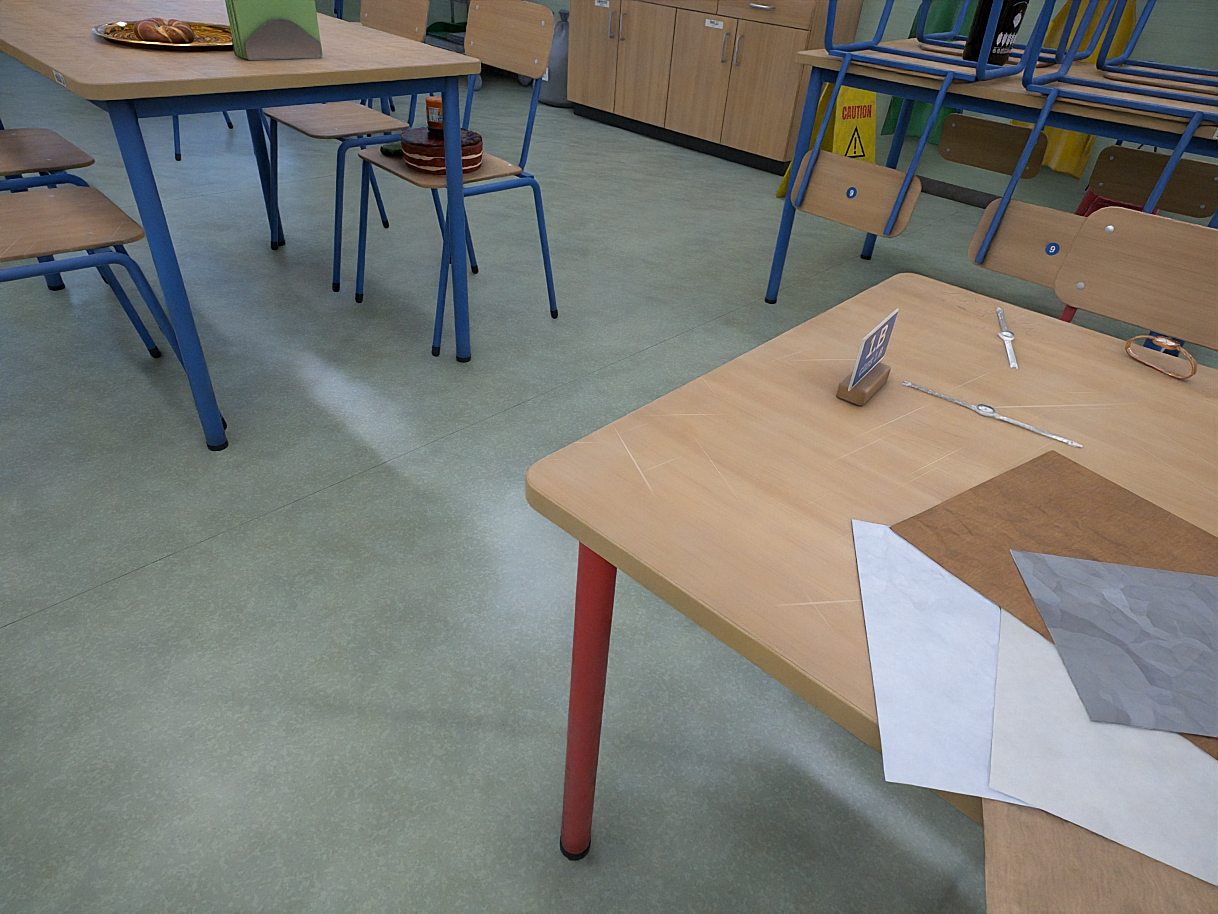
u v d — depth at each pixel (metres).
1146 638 0.580
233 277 2.502
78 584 1.397
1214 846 0.452
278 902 0.990
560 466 0.711
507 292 2.570
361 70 1.553
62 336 2.111
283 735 1.179
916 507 0.700
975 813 0.479
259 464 1.716
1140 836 0.453
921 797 1.172
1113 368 0.961
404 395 1.996
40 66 1.375
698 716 1.258
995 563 0.639
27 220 1.557
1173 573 0.644
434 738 1.191
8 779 1.099
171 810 1.076
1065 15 3.234
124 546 1.482
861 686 0.529
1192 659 0.566
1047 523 0.693
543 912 1.000
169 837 1.047
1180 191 2.460
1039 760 0.489
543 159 3.935
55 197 1.673
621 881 1.038
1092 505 0.720
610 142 4.322
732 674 1.333
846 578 0.616
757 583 0.604
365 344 2.204
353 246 2.796
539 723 1.226
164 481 1.646
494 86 5.345
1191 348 2.583
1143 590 0.624
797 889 1.047
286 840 1.052
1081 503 0.721
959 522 0.683
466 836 1.072
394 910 0.990
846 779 1.186
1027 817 0.459
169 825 1.059
